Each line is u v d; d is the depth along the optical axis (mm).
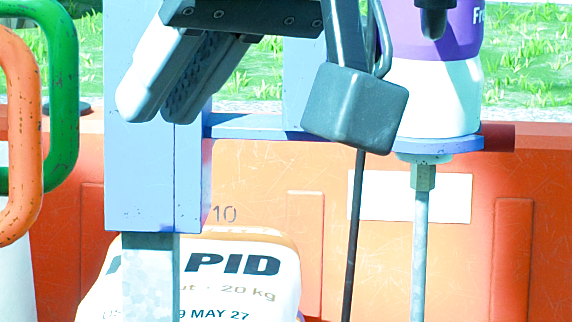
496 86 7021
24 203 1092
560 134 3054
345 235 3080
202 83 655
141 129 1546
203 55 651
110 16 1522
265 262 2667
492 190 3048
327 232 3081
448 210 3057
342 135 536
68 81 1205
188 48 632
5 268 2793
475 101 1539
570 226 3051
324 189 3068
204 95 660
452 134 1530
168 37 631
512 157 3036
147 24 1522
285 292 2590
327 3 561
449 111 1522
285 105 1535
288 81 1529
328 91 543
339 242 3083
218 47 643
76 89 1211
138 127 1546
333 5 559
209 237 2777
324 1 562
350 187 3061
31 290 2970
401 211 3063
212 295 2532
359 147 541
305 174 3065
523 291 3071
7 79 1077
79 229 3110
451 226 3065
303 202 3068
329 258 3090
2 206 2791
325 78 547
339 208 3072
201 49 652
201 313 2488
